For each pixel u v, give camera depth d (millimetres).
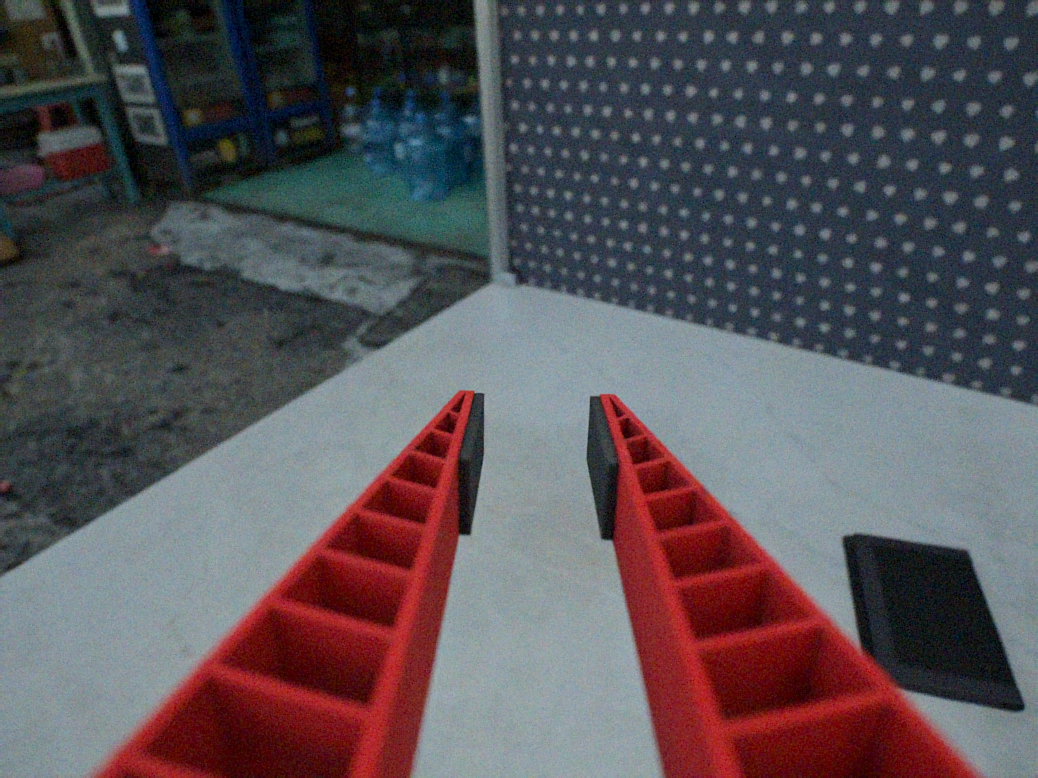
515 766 359
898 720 54
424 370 730
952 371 649
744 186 682
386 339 2536
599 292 851
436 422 115
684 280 773
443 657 420
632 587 87
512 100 791
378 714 53
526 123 795
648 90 692
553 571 477
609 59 700
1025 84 514
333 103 5409
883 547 468
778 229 683
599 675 404
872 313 667
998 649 393
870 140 596
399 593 72
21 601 474
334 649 65
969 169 563
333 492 562
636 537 85
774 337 741
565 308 846
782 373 689
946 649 395
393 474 96
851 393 652
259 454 613
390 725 53
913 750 52
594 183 781
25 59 3934
